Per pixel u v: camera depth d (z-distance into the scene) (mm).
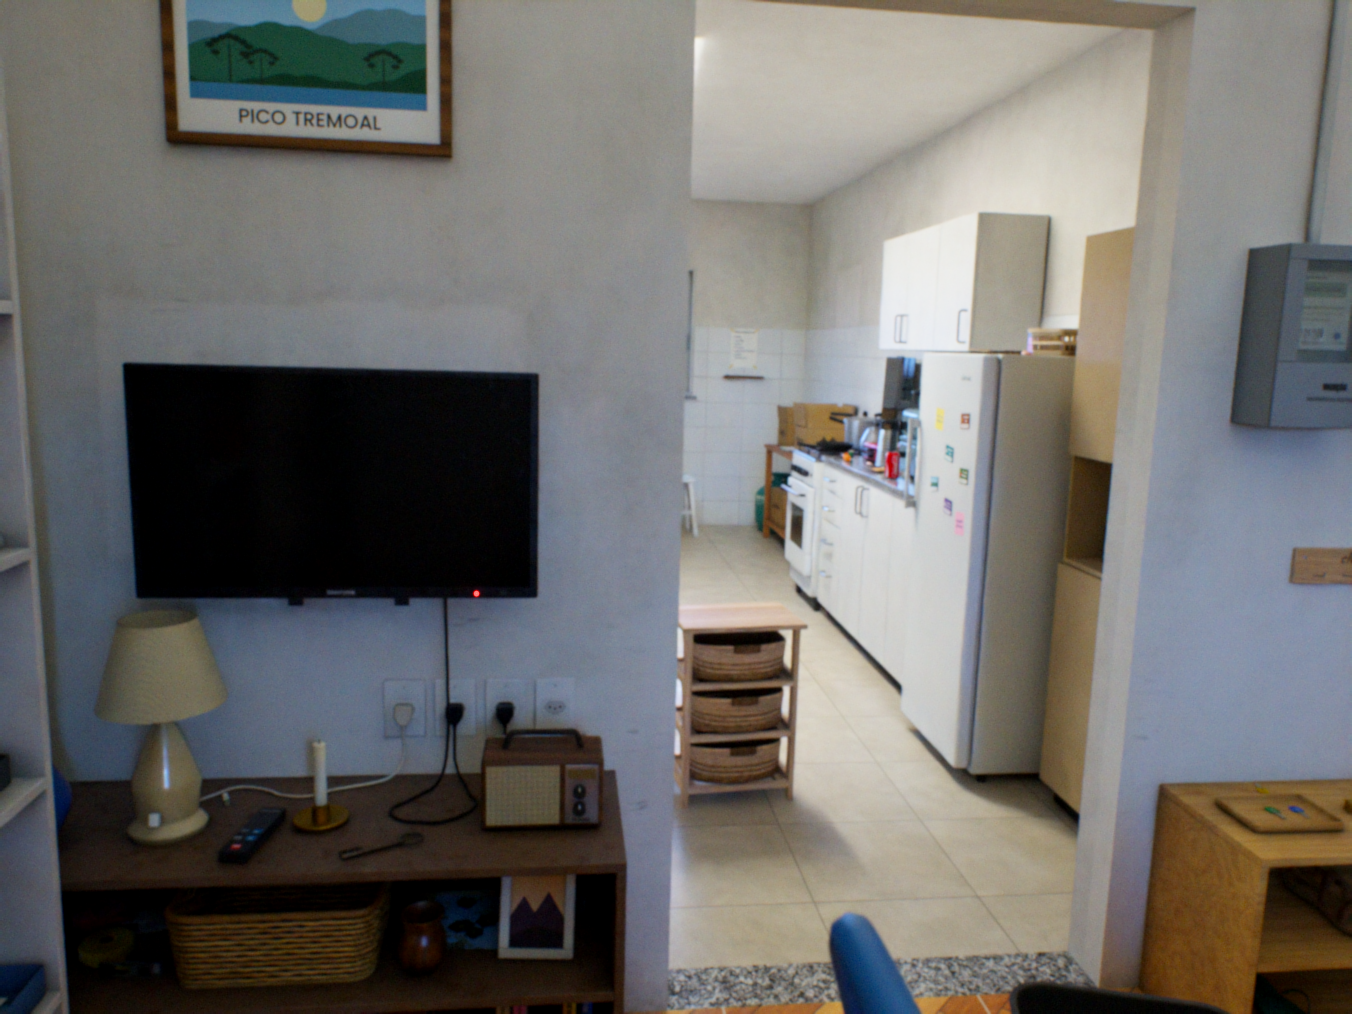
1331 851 1995
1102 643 2361
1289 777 2335
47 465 1912
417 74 1867
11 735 1521
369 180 1902
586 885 2134
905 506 3823
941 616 3559
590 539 2057
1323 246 2009
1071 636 3136
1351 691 2319
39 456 1908
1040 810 3283
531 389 1899
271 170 1879
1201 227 2107
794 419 7478
